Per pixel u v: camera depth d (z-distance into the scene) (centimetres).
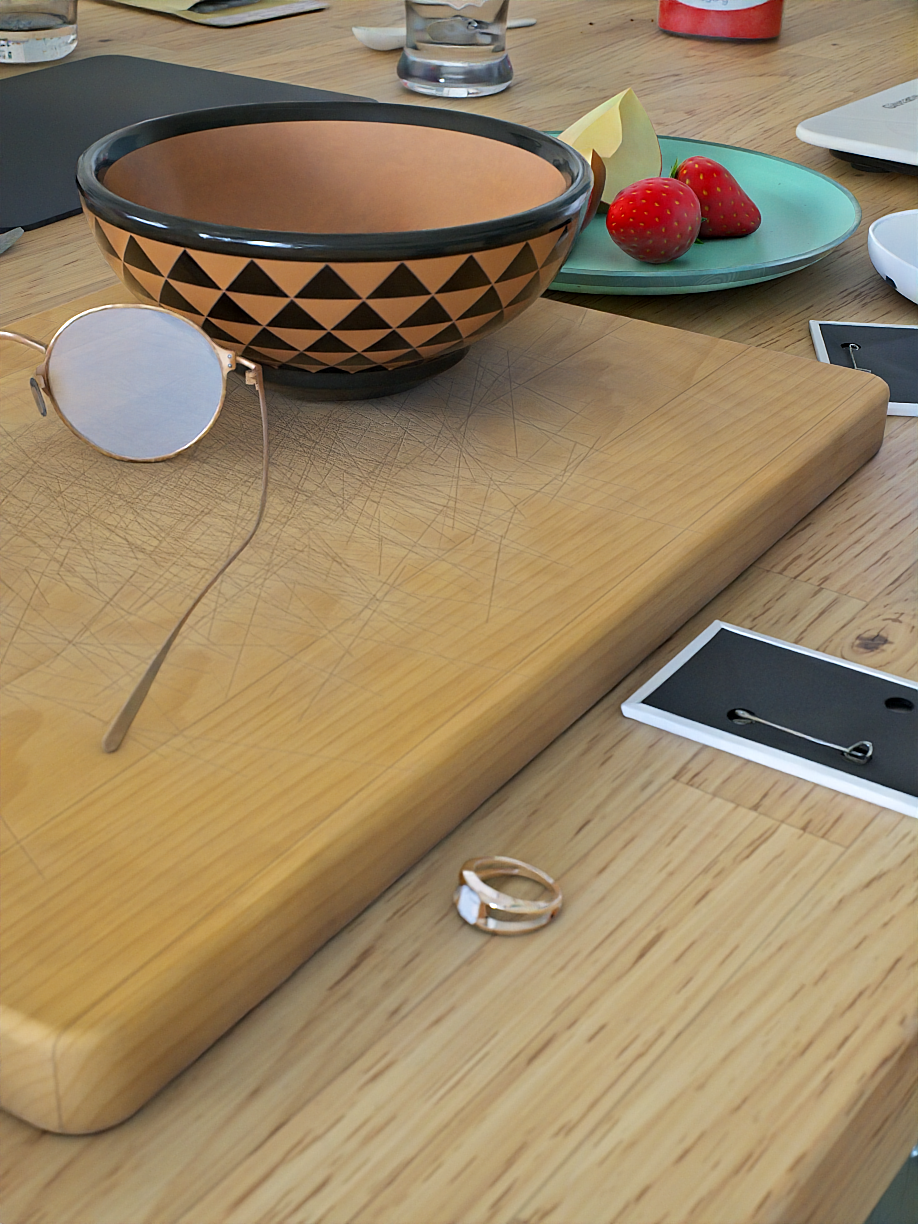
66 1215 28.5
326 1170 29.5
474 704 38.0
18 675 38.5
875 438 54.6
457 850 37.2
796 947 34.7
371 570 43.2
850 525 51.1
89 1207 28.7
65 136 84.9
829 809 38.8
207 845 33.4
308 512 45.9
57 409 47.7
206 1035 31.4
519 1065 31.7
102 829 33.8
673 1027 32.7
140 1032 29.6
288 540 44.4
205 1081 31.2
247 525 45.1
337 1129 30.3
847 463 53.0
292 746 36.4
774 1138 30.3
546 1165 29.7
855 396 53.8
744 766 40.2
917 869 37.0
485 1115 30.6
